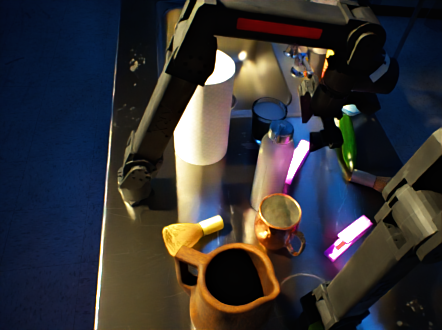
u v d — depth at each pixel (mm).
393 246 393
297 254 715
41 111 2092
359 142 1002
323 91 632
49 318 1425
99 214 1744
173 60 517
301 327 598
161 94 565
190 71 526
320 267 739
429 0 3669
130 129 888
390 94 2809
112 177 791
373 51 551
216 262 553
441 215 336
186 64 514
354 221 828
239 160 885
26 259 1553
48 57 2399
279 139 638
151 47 1114
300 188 862
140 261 683
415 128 2593
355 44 541
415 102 2799
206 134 780
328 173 908
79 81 2305
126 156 677
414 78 3018
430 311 720
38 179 1808
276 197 721
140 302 636
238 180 845
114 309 622
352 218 832
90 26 2699
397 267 412
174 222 747
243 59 1467
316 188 870
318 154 945
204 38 486
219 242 736
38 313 1430
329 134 669
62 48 2482
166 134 629
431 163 346
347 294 498
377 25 525
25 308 1433
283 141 642
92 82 2319
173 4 1296
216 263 557
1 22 2548
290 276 716
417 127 2604
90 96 2237
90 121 2108
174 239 685
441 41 3534
